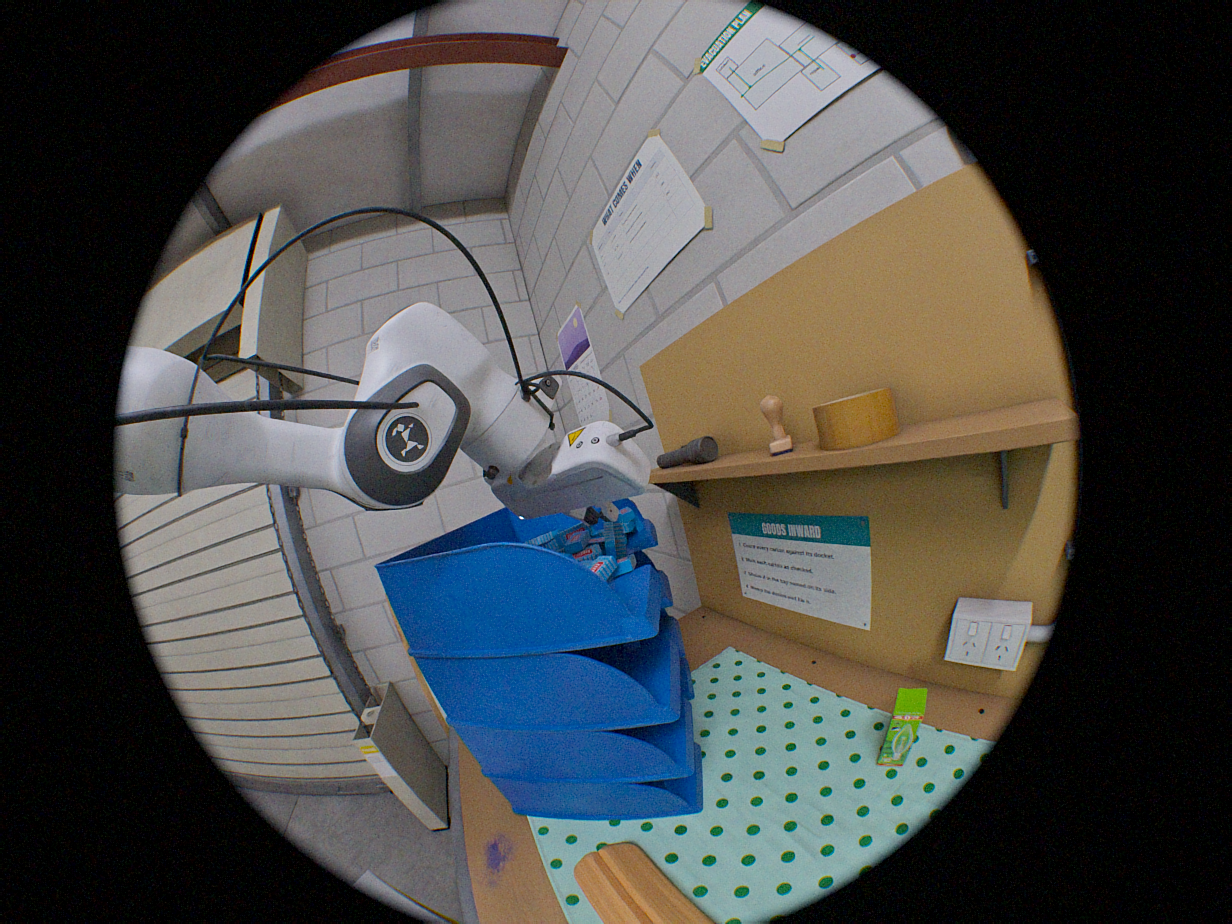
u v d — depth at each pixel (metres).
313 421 1.120
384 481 0.199
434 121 0.814
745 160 0.352
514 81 0.733
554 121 0.778
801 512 0.454
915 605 0.276
